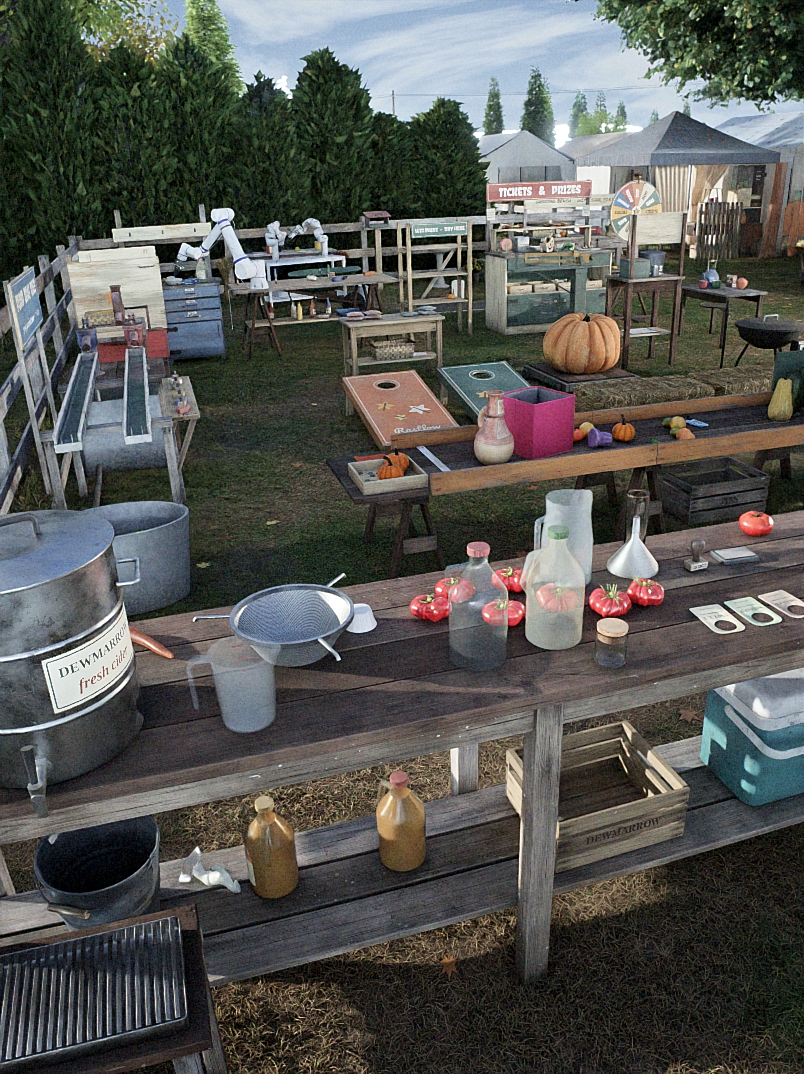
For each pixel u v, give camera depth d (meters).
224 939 1.844
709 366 7.811
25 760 1.263
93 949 1.425
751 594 1.906
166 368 6.033
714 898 2.156
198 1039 1.301
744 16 12.167
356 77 14.144
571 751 2.249
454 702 1.564
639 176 9.671
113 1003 1.360
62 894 1.658
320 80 13.904
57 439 3.635
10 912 1.924
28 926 1.885
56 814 1.421
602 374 7.143
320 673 1.673
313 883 1.987
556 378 7.138
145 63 13.362
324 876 2.007
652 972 1.949
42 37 12.384
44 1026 1.321
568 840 1.951
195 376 8.266
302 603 1.835
